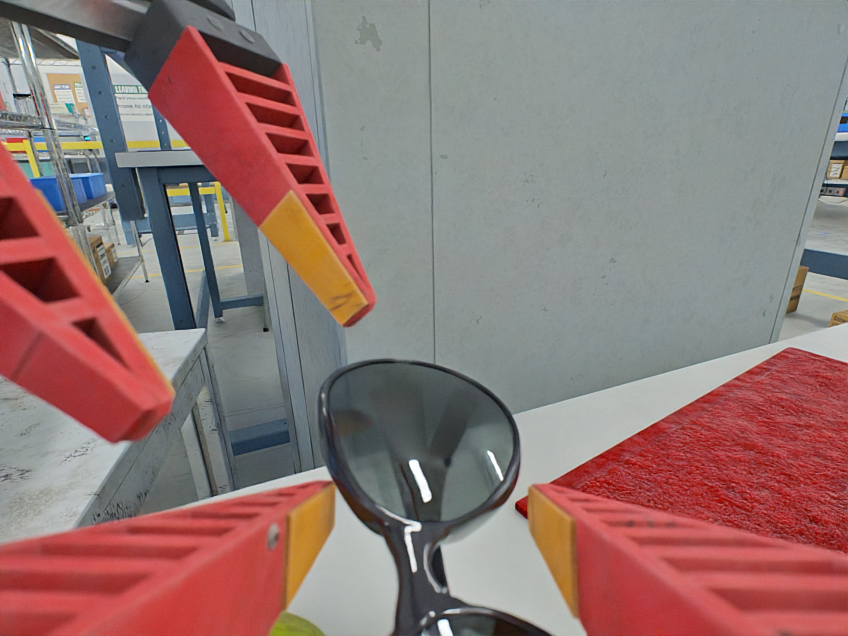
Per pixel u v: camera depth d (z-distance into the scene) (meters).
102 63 1.016
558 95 0.276
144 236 5.159
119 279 2.695
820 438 0.240
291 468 1.380
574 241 0.317
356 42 0.225
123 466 0.318
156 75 0.121
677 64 0.302
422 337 0.296
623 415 0.271
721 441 0.239
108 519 0.296
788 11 0.324
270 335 2.359
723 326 0.416
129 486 0.327
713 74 0.317
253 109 0.122
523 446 0.246
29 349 0.056
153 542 0.056
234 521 0.067
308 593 0.168
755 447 0.234
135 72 0.123
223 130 0.117
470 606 0.079
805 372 0.306
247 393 1.808
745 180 0.364
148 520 0.067
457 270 0.288
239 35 0.134
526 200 0.291
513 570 0.175
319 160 0.132
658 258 0.355
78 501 0.276
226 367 2.027
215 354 2.158
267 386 1.857
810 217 0.418
